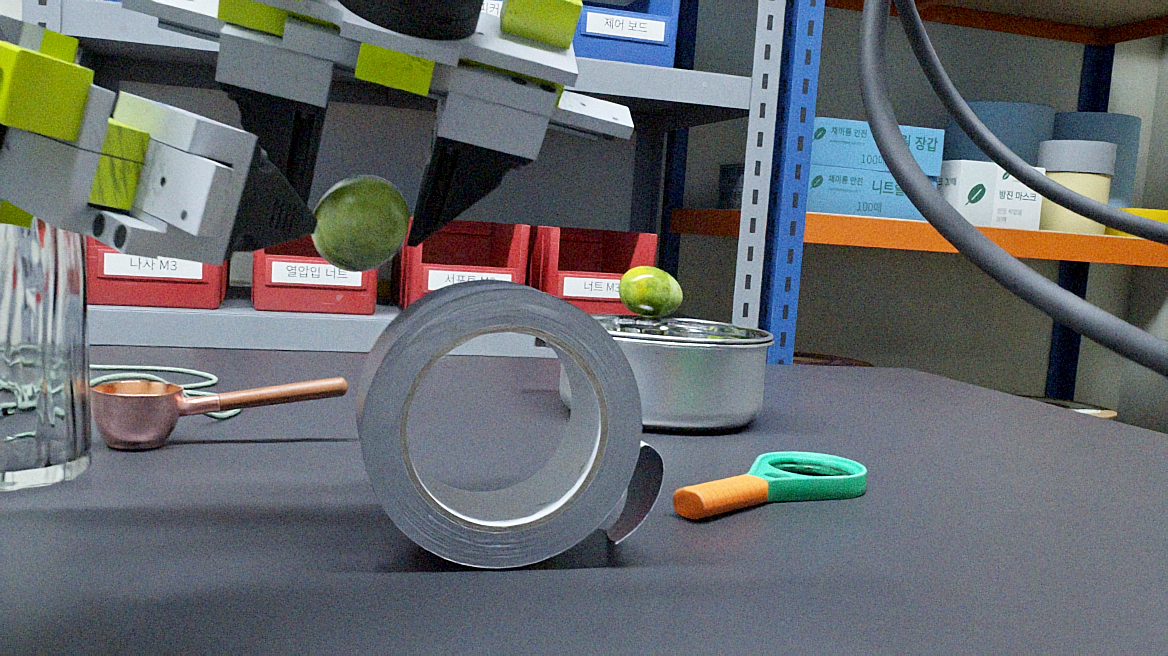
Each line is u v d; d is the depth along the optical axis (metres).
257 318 1.218
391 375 0.387
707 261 1.861
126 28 1.142
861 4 1.883
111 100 0.283
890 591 0.415
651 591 0.396
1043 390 2.107
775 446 0.687
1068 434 0.813
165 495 0.478
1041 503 0.580
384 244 0.437
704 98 1.347
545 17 0.420
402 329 0.394
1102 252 1.559
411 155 1.688
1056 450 0.742
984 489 0.604
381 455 0.390
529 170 1.748
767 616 0.378
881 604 0.399
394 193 0.433
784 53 1.402
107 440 0.556
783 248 1.402
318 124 0.416
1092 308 0.221
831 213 1.481
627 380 0.411
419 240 0.460
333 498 0.492
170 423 0.563
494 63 0.405
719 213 1.593
